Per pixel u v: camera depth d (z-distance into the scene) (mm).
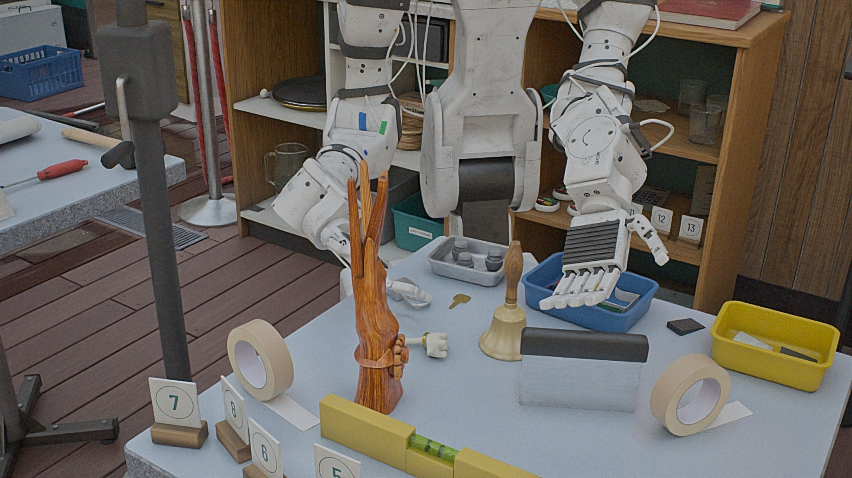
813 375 1063
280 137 3164
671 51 2418
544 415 1033
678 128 2230
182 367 1461
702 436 999
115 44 1192
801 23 2275
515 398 1063
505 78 1575
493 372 1114
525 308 1266
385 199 935
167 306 1402
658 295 2581
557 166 2592
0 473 1874
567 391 1036
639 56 2476
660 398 969
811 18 2256
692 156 2064
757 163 2386
